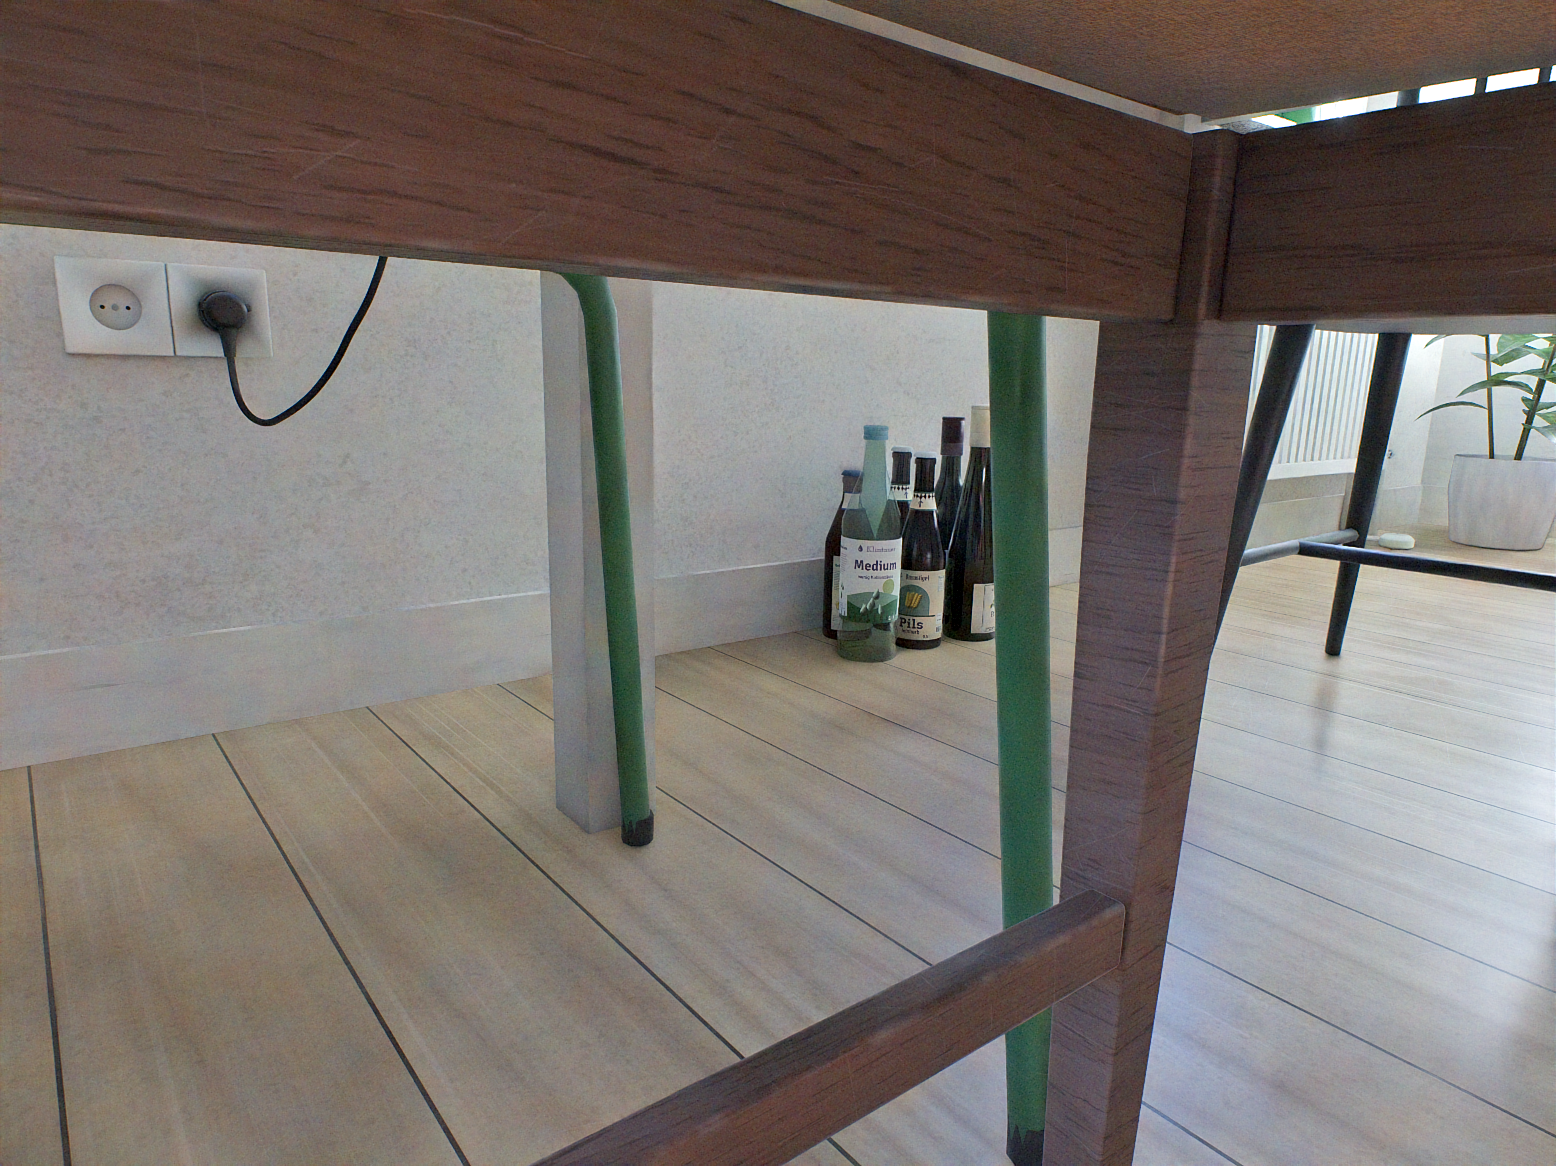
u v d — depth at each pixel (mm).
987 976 296
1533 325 981
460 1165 459
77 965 604
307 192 151
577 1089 509
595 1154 225
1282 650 1374
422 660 1097
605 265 185
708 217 195
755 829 802
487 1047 539
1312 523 2320
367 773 895
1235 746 1008
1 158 129
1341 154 269
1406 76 257
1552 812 868
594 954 627
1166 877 355
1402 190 259
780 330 1318
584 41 173
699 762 937
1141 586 323
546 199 174
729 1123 238
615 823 801
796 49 200
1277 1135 489
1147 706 327
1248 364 318
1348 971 626
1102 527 331
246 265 935
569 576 761
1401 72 252
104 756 920
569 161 176
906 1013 277
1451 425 2610
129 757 919
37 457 867
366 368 1016
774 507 1368
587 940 642
